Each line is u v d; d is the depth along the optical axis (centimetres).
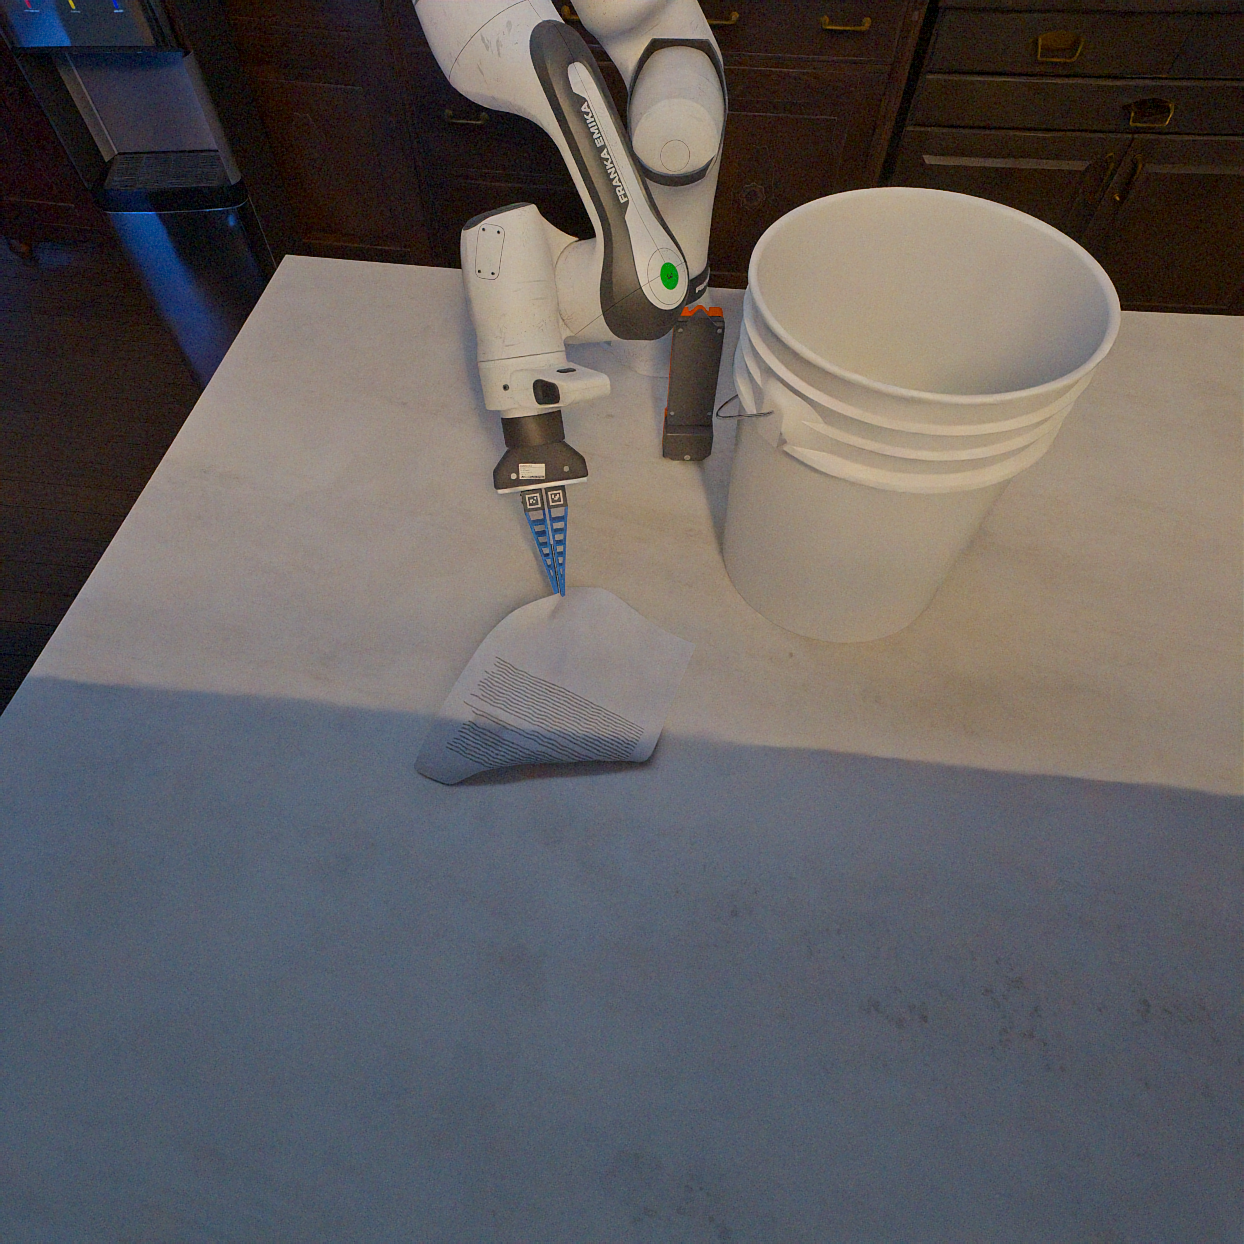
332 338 121.1
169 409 222.6
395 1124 64.1
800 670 88.5
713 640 90.7
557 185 209.5
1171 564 97.8
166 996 69.2
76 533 196.7
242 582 94.6
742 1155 63.2
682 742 83.3
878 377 91.7
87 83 169.1
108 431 217.2
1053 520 101.7
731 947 71.8
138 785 80.0
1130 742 84.1
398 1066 66.3
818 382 63.7
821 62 181.7
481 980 70.0
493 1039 67.5
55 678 86.9
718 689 87.0
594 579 95.5
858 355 89.9
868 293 84.0
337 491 103.2
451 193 214.2
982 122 192.5
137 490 205.1
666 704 85.4
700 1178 62.3
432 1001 69.0
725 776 81.2
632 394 114.8
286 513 100.9
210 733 83.3
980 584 95.7
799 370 64.6
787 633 91.3
